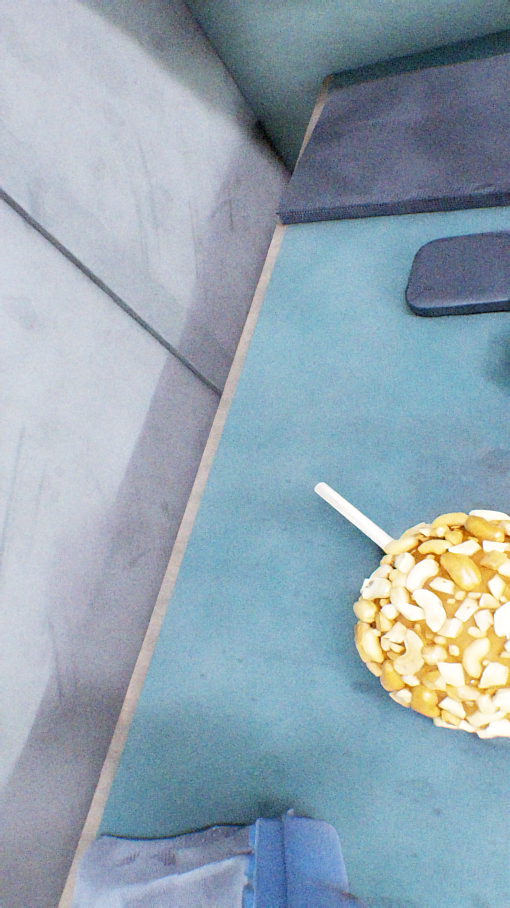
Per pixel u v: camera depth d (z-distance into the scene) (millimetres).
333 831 98
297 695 382
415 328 469
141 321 563
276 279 545
